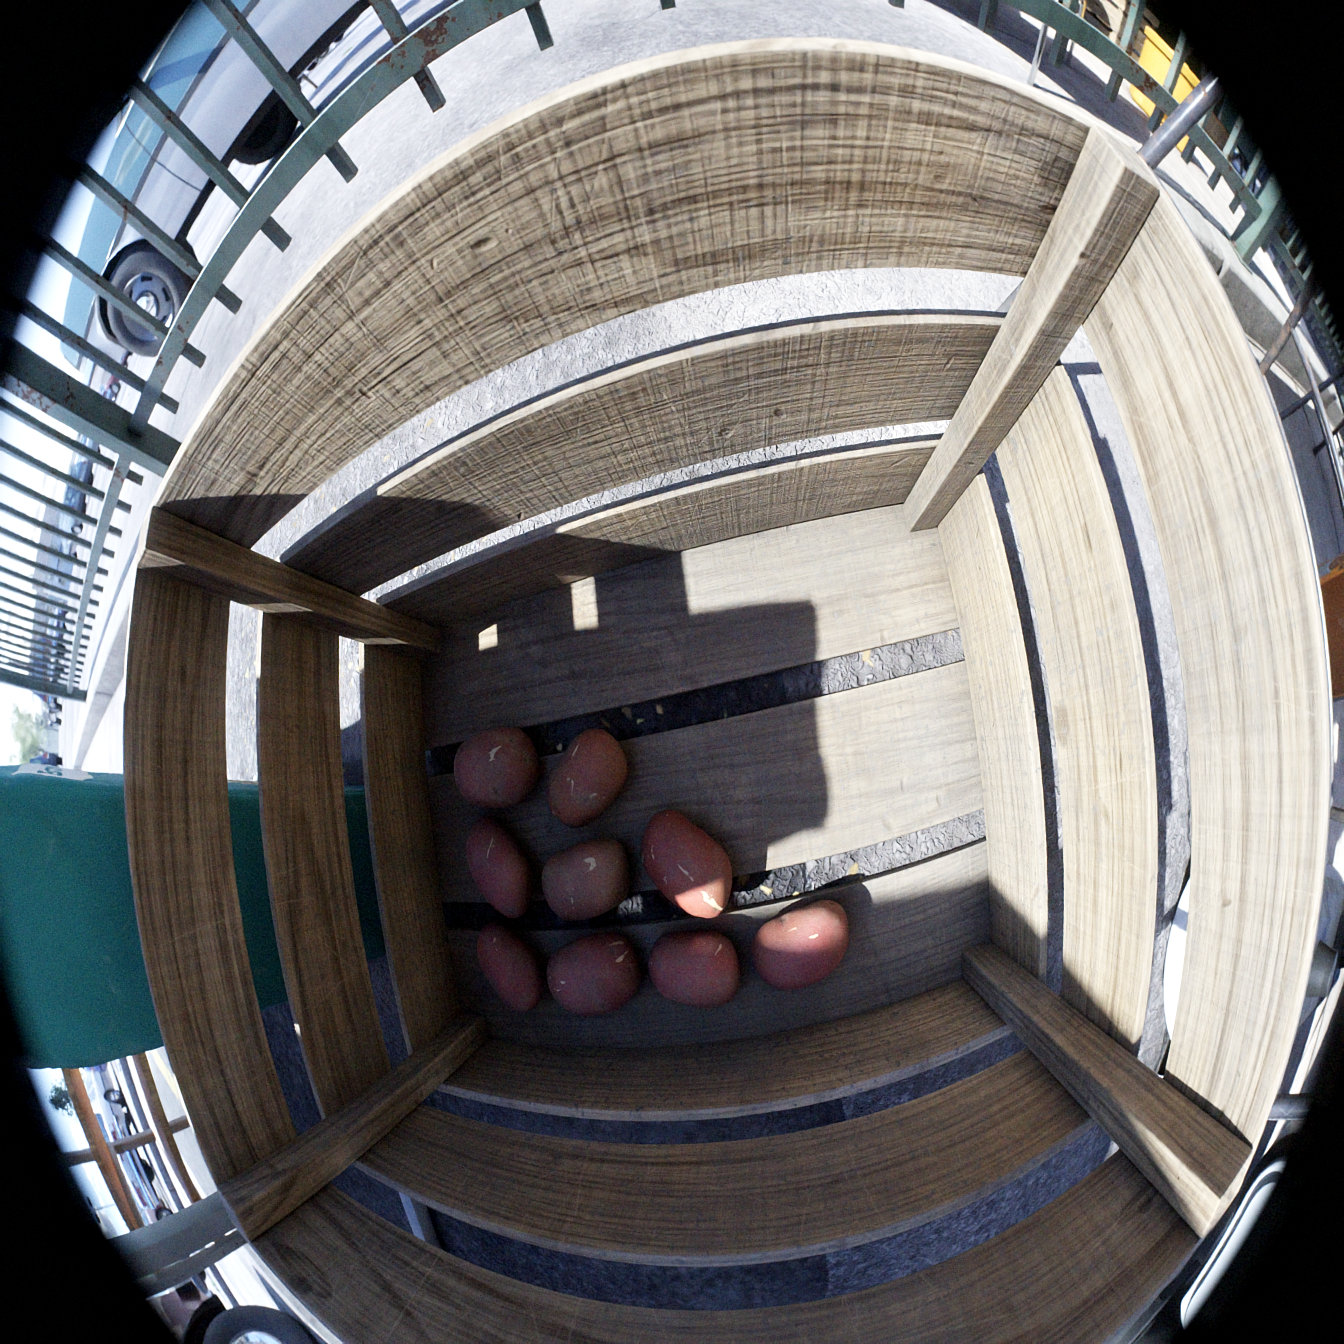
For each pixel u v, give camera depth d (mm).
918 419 222
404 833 330
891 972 295
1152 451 92
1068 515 158
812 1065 253
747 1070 267
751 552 345
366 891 342
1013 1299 52
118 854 99
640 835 339
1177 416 73
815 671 336
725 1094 246
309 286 84
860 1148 169
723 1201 160
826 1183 155
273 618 218
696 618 347
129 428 265
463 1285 104
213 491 129
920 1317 68
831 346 170
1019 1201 234
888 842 313
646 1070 287
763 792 326
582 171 90
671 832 303
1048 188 76
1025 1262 63
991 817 279
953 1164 132
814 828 317
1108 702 145
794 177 98
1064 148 58
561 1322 95
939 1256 244
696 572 350
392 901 298
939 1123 161
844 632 327
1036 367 142
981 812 301
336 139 210
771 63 65
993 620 254
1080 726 169
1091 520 141
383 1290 84
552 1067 299
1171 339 63
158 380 262
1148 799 116
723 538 344
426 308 115
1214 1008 53
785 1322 89
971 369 179
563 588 369
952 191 93
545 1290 111
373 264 91
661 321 390
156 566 116
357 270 90
